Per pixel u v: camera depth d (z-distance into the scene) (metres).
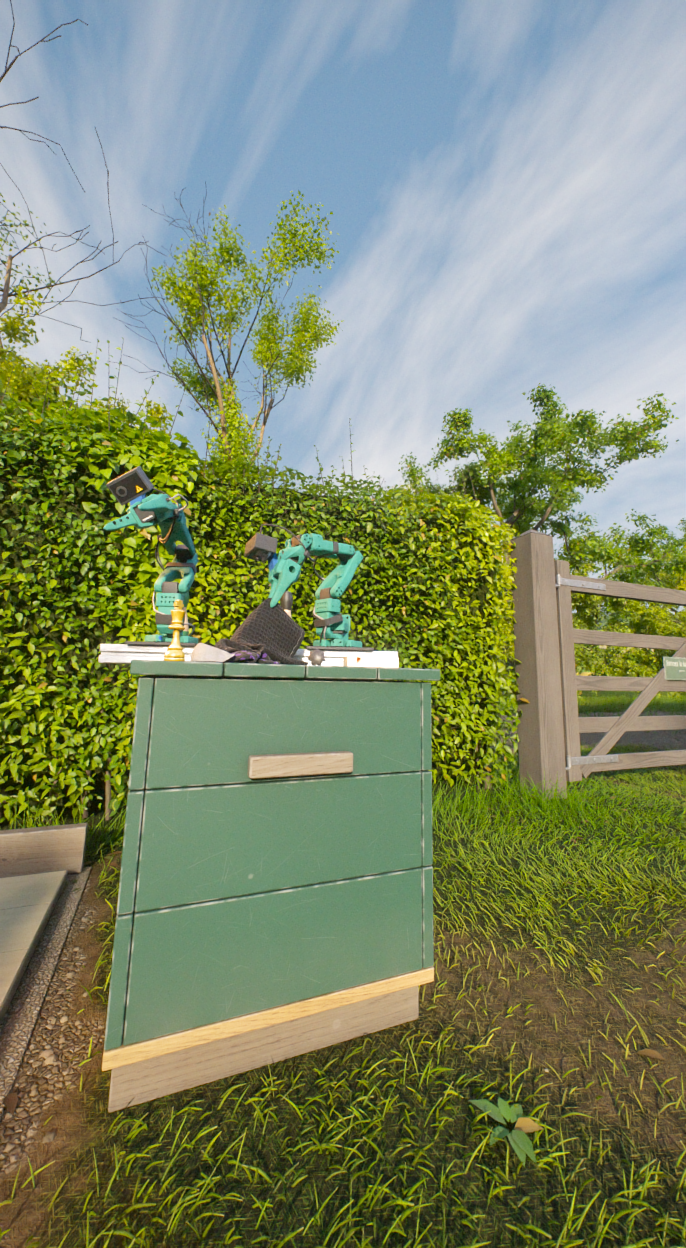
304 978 0.627
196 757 0.614
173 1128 0.533
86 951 0.864
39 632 1.618
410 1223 0.445
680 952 0.904
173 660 0.653
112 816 1.668
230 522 1.919
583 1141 0.529
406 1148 0.516
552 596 2.199
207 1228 0.429
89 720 1.559
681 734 4.766
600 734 4.599
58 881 1.079
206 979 0.581
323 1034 0.654
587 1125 0.548
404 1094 0.583
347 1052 0.638
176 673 0.608
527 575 2.205
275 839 0.638
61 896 1.063
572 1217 0.440
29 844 1.152
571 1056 0.648
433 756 2.259
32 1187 0.469
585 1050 0.659
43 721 1.496
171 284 9.713
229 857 0.612
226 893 0.605
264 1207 0.445
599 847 1.466
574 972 0.835
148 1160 0.497
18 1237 0.427
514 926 0.985
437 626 2.199
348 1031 0.668
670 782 2.405
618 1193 0.465
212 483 2.032
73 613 1.544
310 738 0.678
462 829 1.610
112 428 1.829
